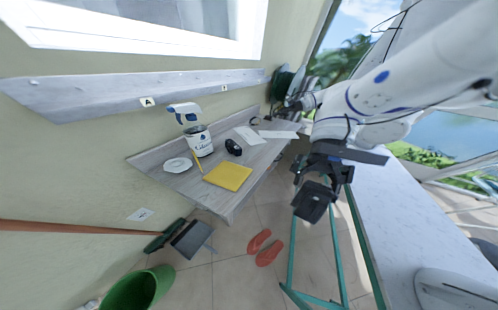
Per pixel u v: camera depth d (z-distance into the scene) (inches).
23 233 11.49
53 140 9.96
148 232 24.64
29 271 13.48
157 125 16.10
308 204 8.98
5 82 7.31
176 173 17.69
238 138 26.32
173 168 16.95
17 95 7.80
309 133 49.50
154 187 21.58
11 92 7.60
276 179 55.00
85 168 12.56
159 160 18.03
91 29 10.50
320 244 37.01
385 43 18.95
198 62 15.94
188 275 29.52
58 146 10.34
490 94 6.97
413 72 6.32
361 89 8.56
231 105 26.68
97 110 9.67
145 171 17.15
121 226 20.38
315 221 8.65
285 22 26.13
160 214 27.41
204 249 33.60
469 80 5.89
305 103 25.36
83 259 18.02
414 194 19.98
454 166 52.59
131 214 20.71
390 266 12.38
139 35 12.86
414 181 22.36
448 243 14.59
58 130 9.89
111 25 11.18
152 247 29.25
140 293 26.00
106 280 24.77
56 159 10.65
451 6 12.15
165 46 14.03
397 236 14.68
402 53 6.67
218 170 18.48
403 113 18.37
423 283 11.14
